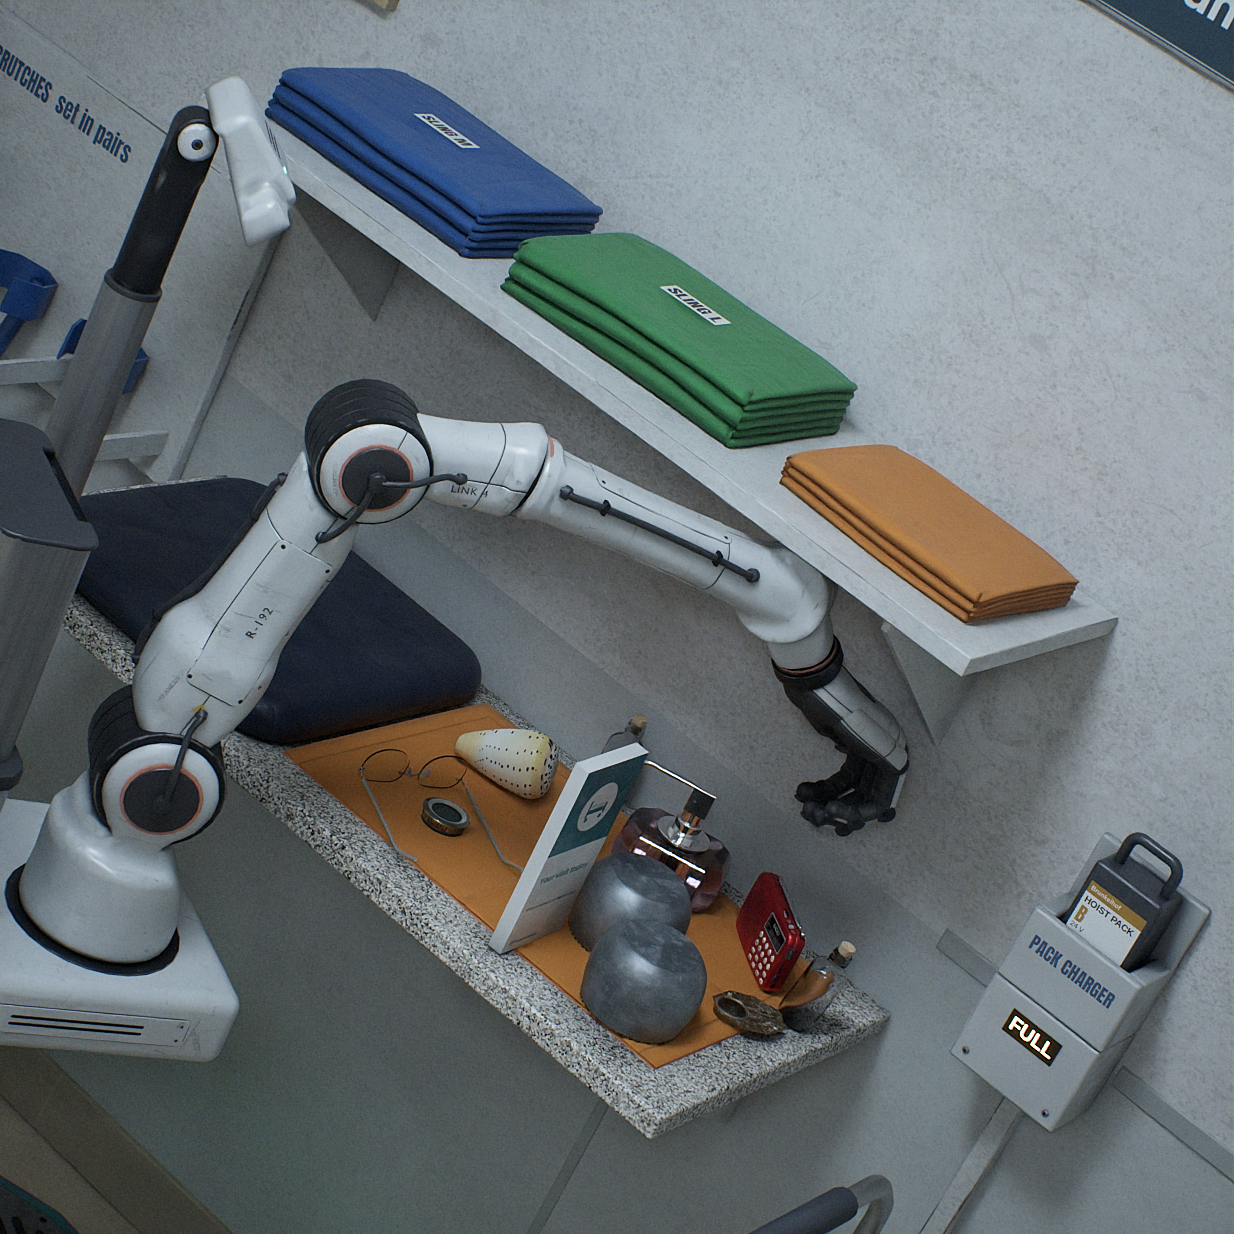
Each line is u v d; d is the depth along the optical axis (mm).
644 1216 3254
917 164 2922
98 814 2699
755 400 2778
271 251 3372
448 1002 3369
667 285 2935
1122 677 2866
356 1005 3445
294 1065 3510
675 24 3055
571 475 2634
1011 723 2938
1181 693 2833
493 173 3000
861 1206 2839
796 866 3094
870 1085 3075
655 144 3086
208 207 3402
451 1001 3367
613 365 2852
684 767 3156
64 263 3537
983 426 2917
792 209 3006
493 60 3185
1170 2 2745
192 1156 3622
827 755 3058
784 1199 3150
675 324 2842
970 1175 2996
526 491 2619
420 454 2571
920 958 3025
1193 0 2732
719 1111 3134
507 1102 3340
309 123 3019
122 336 2614
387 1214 3459
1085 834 2907
